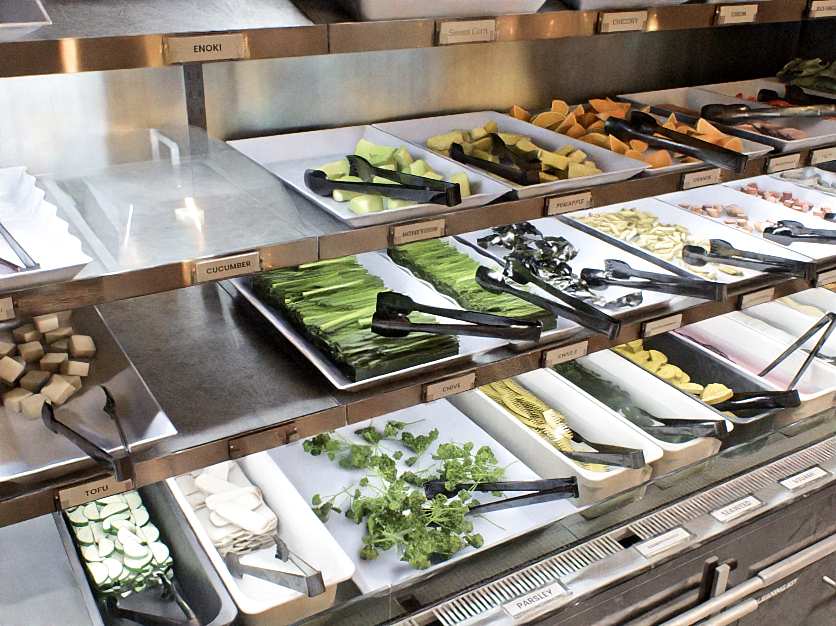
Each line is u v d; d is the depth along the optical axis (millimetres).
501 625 1214
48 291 1004
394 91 1678
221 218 1253
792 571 1539
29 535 1381
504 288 1424
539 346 1386
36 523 1408
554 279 1545
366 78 1637
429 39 1087
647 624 1386
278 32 985
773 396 1569
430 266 1571
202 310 1480
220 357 1332
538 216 1347
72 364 1227
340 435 1645
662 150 1509
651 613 1380
